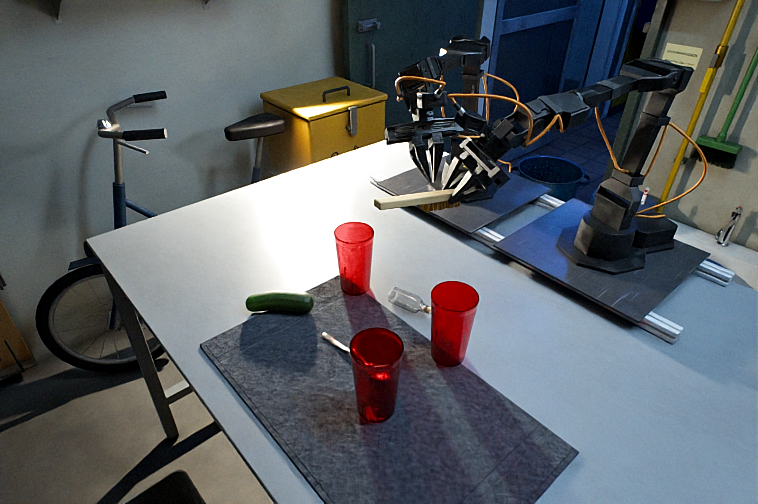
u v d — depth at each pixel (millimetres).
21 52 1639
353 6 2203
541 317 1104
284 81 2326
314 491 772
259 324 1070
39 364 2115
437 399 913
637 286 1139
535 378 961
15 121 1708
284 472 798
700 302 1152
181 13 1906
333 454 820
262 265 1251
